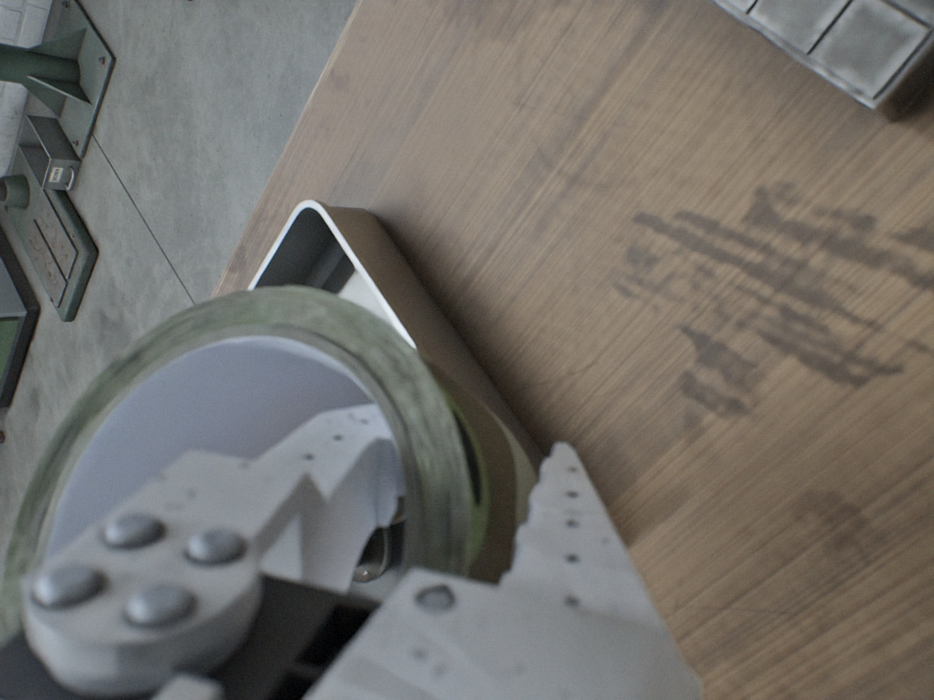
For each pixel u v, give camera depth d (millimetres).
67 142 2461
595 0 258
